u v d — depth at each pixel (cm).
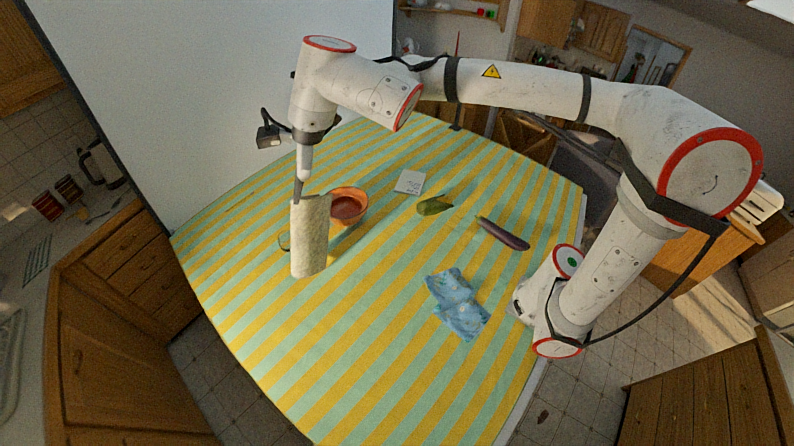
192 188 81.9
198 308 117.3
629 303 142.3
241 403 101.3
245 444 87.6
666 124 14.6
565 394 107.0
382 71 28.5
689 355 107.3
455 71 31.5
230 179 96.2
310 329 62.9
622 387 102.2
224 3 51.1
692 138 11.5
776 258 108.5
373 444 45.3
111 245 63.2
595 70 251.8
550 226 90.4
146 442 41.4
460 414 50.0
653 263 145.2
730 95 140.4
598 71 252.6
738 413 32.0
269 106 92.9
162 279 90.8
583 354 121.4
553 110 29.6
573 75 25.7
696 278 117.6
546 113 31.2
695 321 124.9
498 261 79.0
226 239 80.7
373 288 71.8
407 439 46.3
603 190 135.4
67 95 49.8
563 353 44.2
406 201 95.0
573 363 118.5
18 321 29.0
